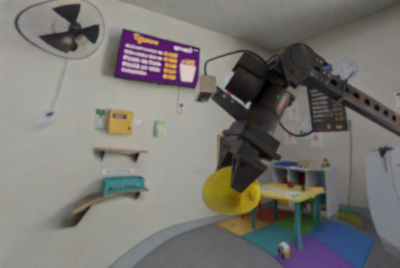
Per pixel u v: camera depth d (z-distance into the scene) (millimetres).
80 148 1813
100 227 1808
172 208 2196
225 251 1840
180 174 2412
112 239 1842
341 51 3199
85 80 2010
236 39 3646
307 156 3236
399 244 1906
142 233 1956
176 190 2311
